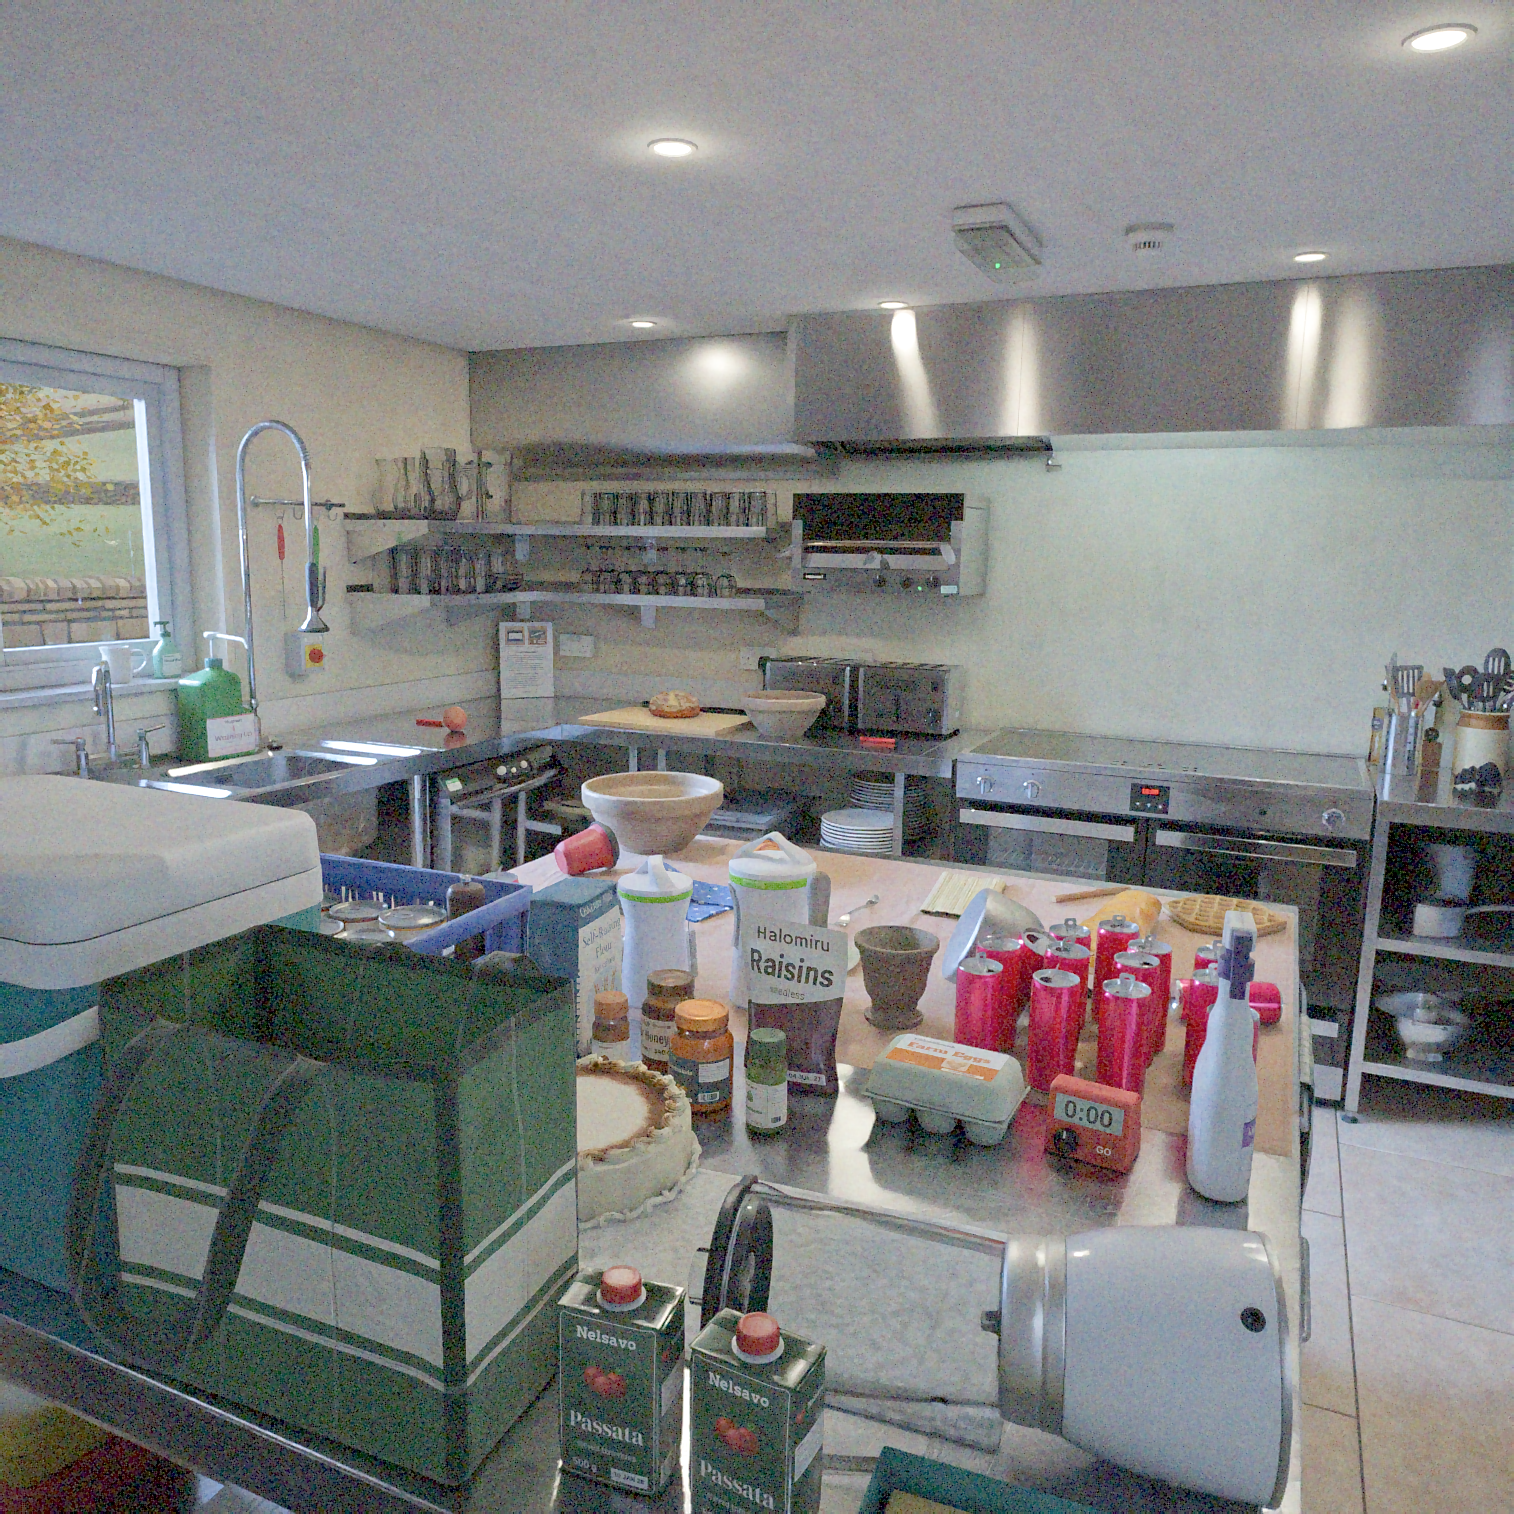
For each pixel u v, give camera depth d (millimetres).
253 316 3508
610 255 2911
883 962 1475
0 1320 923
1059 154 2118
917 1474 742
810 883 1395
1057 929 1507
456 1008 898
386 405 4046
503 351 4349
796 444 3931
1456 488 3373
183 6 1589
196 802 1149
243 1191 686
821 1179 1141
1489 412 2899
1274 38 1629
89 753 3075
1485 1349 2269
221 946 922
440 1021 899
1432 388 2942
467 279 3203
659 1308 753
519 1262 800
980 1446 803
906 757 3512
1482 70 1723
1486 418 2904
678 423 4092
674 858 2304
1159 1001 1420
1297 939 1883
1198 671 3738
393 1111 736
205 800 1159
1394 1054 3181
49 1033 866
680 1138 1112
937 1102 1215
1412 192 2302
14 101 1947
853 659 4121
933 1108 1218
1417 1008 3299
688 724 3933
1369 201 2365
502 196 2432
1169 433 3585
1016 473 3886
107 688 3094
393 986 922
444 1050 892
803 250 2830
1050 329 3303
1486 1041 3278
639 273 3098
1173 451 3675
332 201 2489
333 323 3796
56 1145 921
